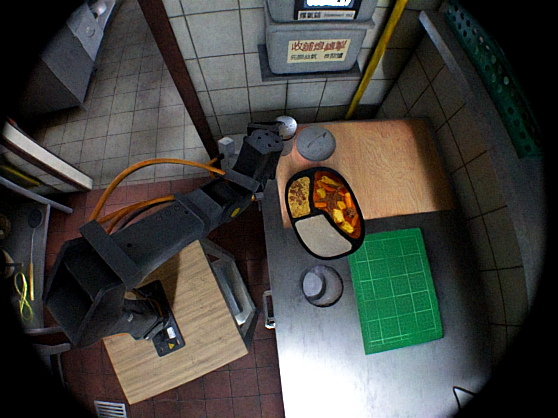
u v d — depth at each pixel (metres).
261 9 0.616
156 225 0.315
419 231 0.650
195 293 0.632
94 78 1.877
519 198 0.284
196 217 0.346
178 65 0.748
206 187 0.398
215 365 0.580
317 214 0.621
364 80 0.806
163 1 0.552
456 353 0.556
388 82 0.940
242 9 0.611
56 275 0.246
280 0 0.468
